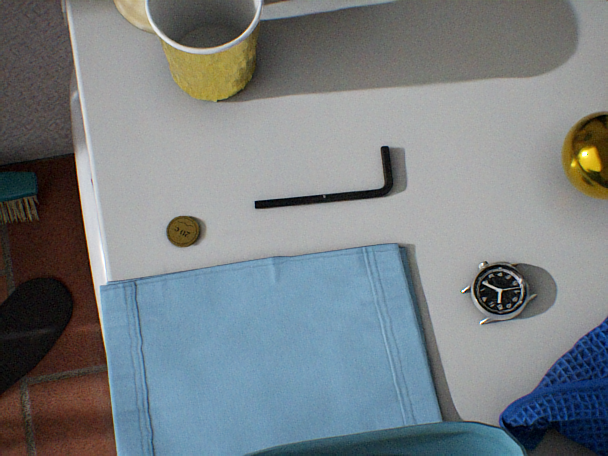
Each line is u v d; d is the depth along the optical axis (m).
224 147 1.232
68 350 2.119
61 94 2.058
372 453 1.125
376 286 1.190
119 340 1.177
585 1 1.271
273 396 1.163
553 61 1.254
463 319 1.186
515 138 1.233
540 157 1.228
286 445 1.093
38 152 2.192
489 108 1.242
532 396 1.150
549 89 1.247
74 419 2.089
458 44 1.260
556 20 1.266
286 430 1.155
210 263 1.201
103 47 1.260
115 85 1.249
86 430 2.084
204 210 1.215
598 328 1.172
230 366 1.170
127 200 1.218
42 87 2.034
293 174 1.224
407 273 1.196
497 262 1.201
